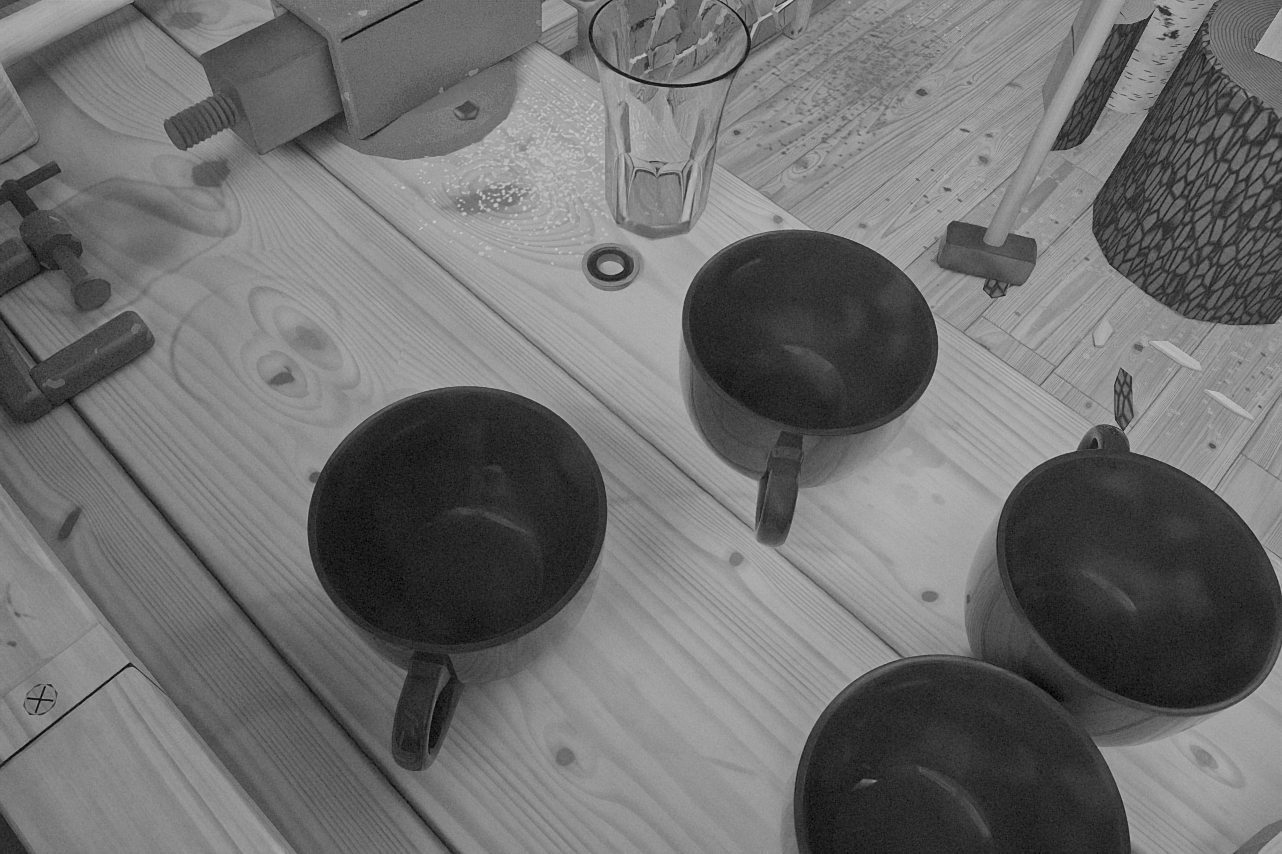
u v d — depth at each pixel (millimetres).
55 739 381
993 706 386
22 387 501
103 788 372
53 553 463
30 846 359
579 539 452
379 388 534
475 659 379
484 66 651
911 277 1783
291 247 586
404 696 375
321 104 589
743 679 456
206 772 378
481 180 624
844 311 521
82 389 519
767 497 435
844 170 1927
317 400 528
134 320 524
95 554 473
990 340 1712
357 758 428
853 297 510
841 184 1905
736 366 539
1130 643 464
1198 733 451
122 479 496
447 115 629
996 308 1753
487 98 643
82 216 592
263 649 452
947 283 1780
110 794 371
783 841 366
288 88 563
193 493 494
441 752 431
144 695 393
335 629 459
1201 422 1640
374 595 445
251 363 539
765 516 435
